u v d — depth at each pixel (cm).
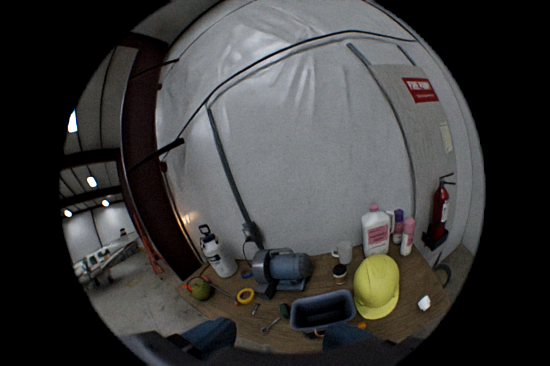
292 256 52.0
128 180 70.8
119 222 586.7
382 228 39.1
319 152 60.3
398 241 38.5
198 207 109.3
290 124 61.9
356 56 31.8
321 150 59.7
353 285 33.9
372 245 42.7
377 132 44.8
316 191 66.0
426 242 30.2
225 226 99.5
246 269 79.5
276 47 48.1
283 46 46.3
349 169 56.3
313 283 49.3
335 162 58.4
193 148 94.1
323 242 71.0
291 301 42.8
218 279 75.3
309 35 36.1
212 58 67.1
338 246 57.3
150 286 160.1
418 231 38.2
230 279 73.1
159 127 124.3
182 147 101.1
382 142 45.0
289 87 55.6
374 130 45.2
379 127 43.4
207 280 70.3
